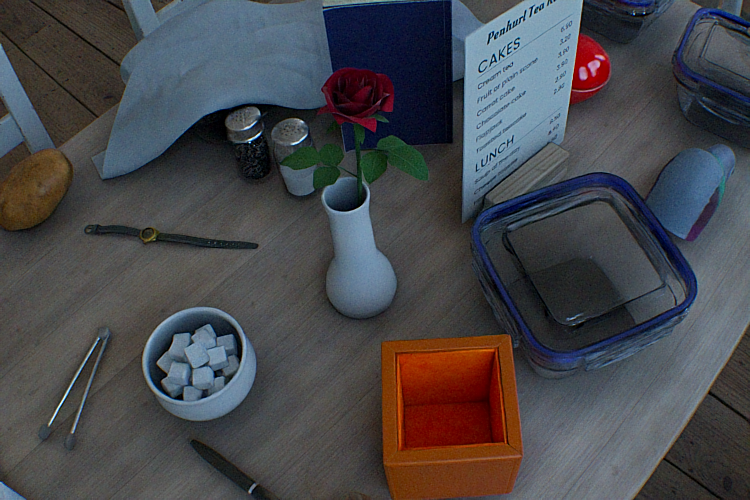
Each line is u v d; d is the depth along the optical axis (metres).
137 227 0.697
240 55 0.700
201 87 0.673
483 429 0.537
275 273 0.653
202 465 0.548
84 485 0.540
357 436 0.556
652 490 1.225
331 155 0.521
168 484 0.540
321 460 0.546
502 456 0.437
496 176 0.647
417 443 0.534
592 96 0.738
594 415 0.551
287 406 0.575
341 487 0.532
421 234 0.668
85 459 0.554
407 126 0.712
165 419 0.574
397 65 0.648
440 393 0.537
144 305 0.642
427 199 0.691
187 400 0.539
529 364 0.582
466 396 0.542
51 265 0.677
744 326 0.584
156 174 0.738
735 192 0.672
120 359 0.610
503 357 0.478
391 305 0.625
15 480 0.542
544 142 0.678
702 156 0.595
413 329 0.610
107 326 0.631
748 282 0.610
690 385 0.557
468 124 0.558
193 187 0.723
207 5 0.763
